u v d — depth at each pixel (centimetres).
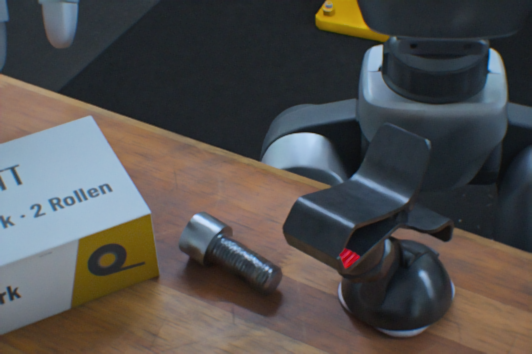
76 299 63.4
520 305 62.5
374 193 55.0
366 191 55.1
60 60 233.6
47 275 61.1
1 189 64.1
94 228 61.1
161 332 62.0
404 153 55.2
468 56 88.5
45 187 64.1
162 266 66.2
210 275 65.4
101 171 65.0
